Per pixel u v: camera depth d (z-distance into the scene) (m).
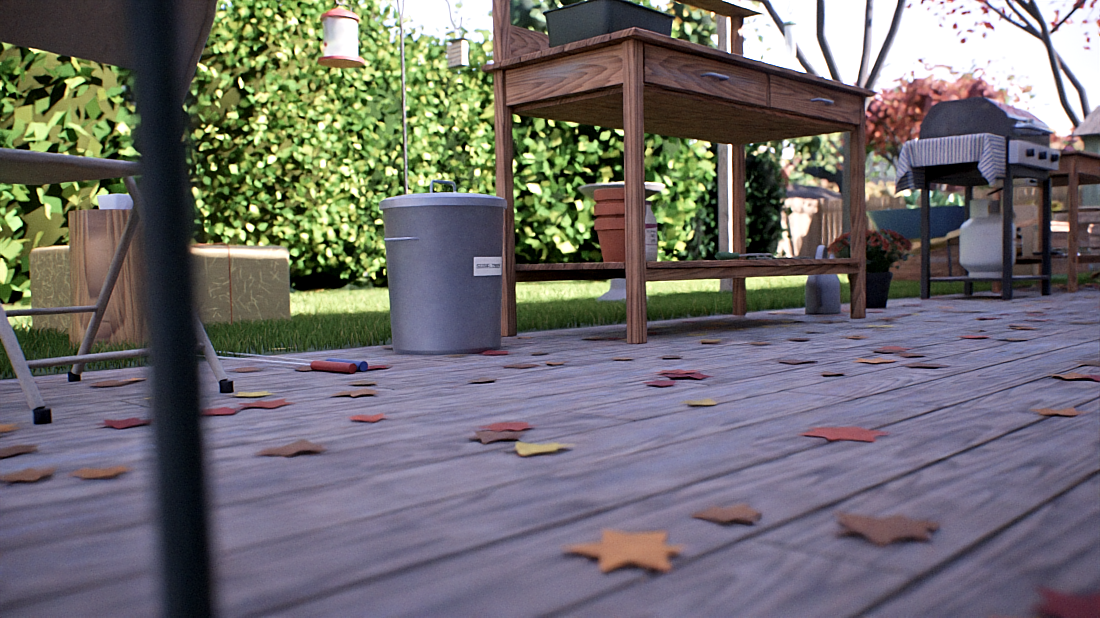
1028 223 7.216
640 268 2.723
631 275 2.728
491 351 2.519
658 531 0.807
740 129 3.593
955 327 3.138
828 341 2.689
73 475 1.083
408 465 1.099
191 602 0.333
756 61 3.086
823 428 1.266
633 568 0.710
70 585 0.697
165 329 0.330
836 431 1.239
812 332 3.041
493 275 2.576
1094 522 0.808
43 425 1.452
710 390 1.701
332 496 0.956
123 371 2.240
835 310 4.075
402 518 0.866
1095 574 0.676
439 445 1.220
